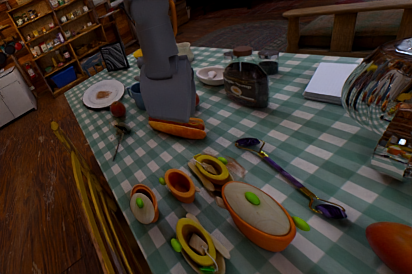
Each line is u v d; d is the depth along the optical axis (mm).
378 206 216
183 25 2934
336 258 199
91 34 2951
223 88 504
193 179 333
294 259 210
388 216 207
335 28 829
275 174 286
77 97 896
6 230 1048
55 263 794
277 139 329
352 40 802
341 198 235
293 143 313
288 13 941
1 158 1787
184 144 404
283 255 216
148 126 503
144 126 510
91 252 771
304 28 1000
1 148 1973
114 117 611
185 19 2938
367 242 199
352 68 365
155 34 261
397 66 204
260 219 209
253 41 1628
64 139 441
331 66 391
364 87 232
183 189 319
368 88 228
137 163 415
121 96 683
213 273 222
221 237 252
